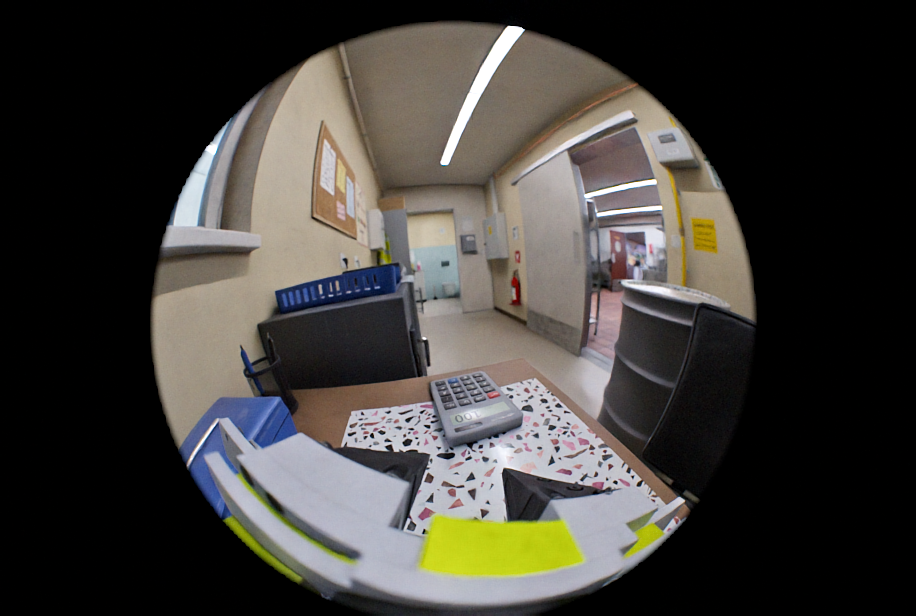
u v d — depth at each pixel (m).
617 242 4.789
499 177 2.729
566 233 1.662
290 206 0.463
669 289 0.649
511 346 2.289
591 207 4.234
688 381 0.209
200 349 0.143
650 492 0.076
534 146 1.676
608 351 1.806
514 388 0.318
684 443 0.174
